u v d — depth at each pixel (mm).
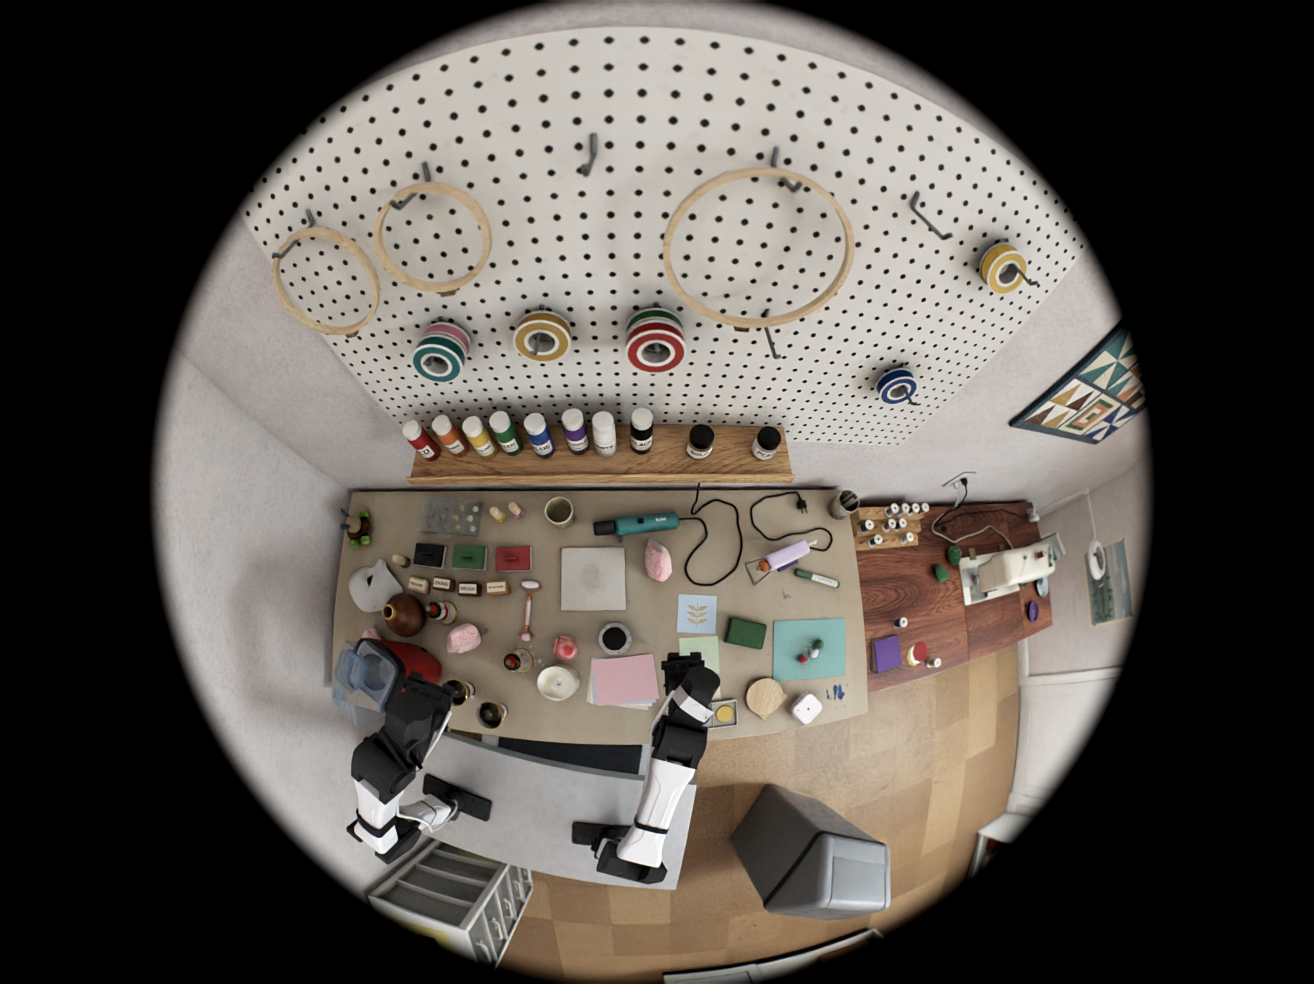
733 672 830
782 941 985
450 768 745
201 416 388
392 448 757
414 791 700
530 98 176
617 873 383
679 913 1115
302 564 743
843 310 400
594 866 666
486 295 374
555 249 328
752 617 880
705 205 287
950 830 1205
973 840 1131
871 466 909
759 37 140
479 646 822
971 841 1131
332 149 156
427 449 576
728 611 884
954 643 1000
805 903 622
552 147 223
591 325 436
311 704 661
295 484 730
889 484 1029
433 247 299
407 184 223
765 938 1008
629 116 202
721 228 311
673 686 645
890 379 481
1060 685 1190
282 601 644
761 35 138
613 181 262
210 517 427
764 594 902
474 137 199
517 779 755
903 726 1520
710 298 399
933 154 186
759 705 785
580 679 811
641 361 424
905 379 470
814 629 869
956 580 1084
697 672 585
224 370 392
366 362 441
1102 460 821
